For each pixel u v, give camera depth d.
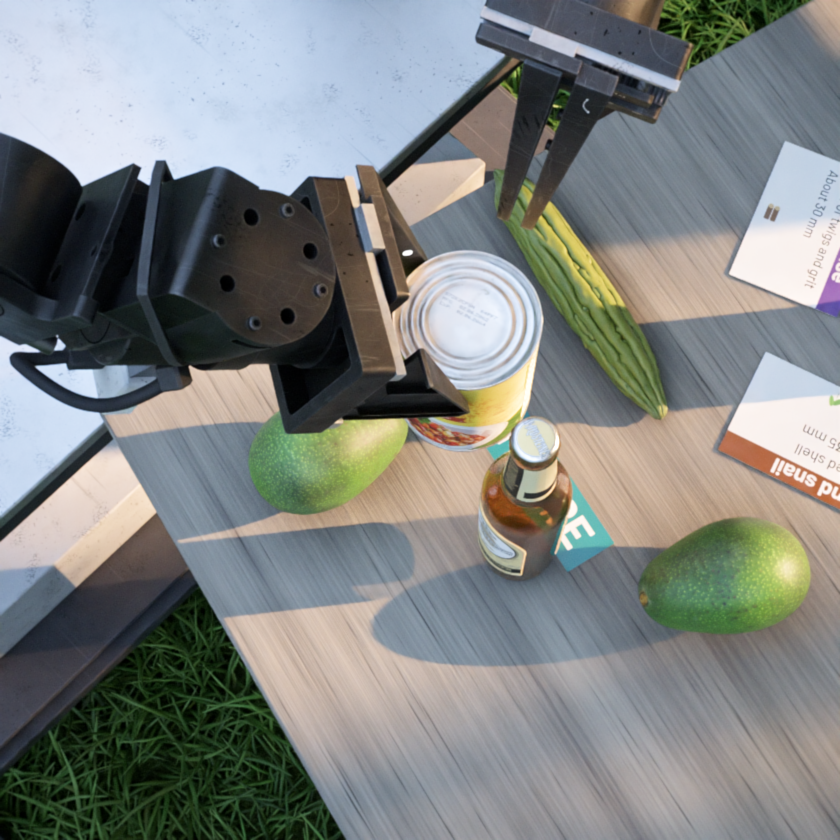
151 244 0.603
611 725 0.963
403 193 1.546
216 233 0.602
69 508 1.450
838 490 1.007
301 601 0.984
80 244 0.643
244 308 0.606
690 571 0.931
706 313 1.043
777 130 1.083
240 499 1.003
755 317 1.042
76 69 1.146
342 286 0.711
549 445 0.776
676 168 1.074
